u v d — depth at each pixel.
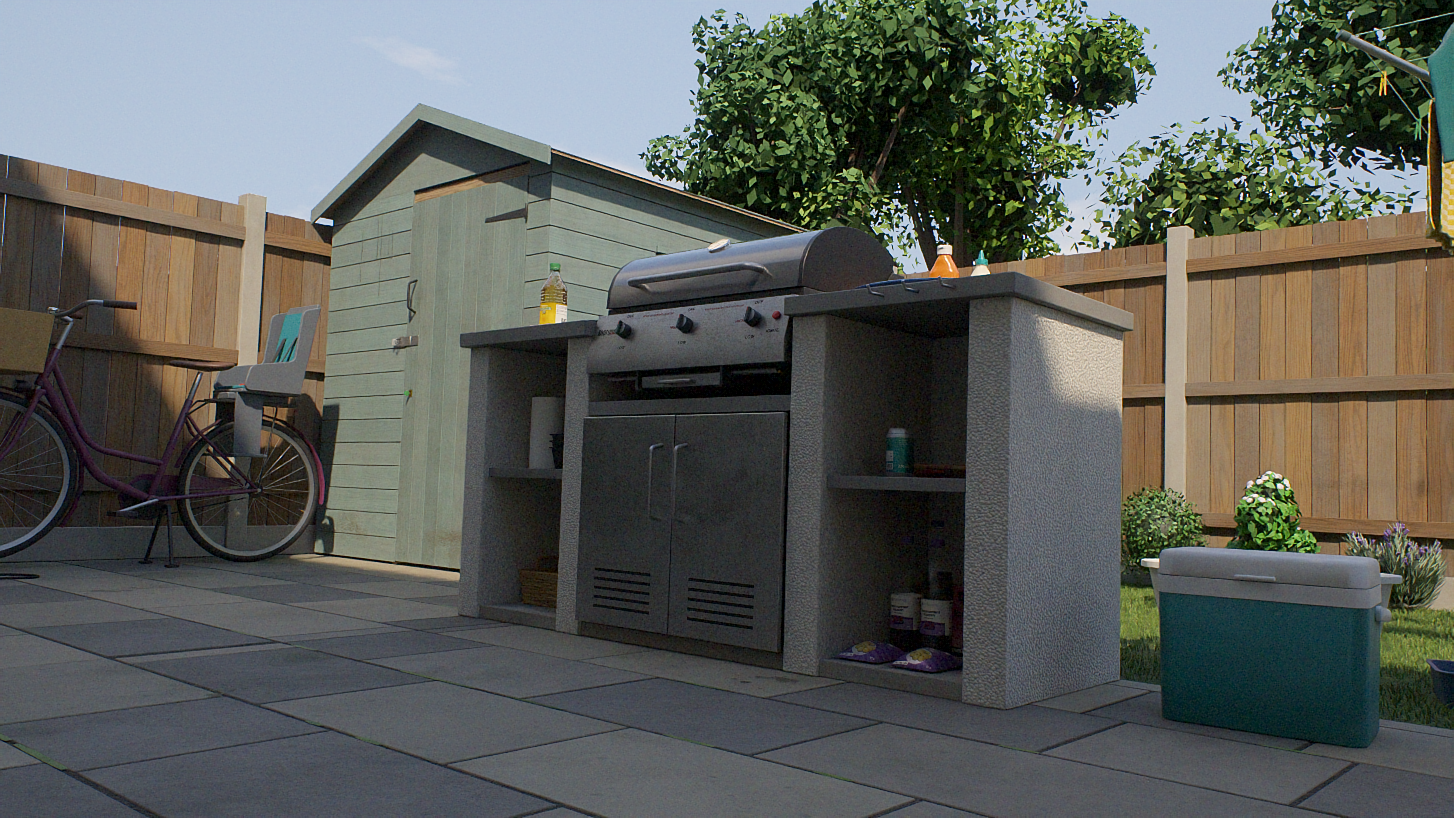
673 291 3.032
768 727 2.013
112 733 1.828
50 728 1.854
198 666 2.461
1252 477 5.463
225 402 5.231
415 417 5.359
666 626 2.868
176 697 2.122
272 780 1.571
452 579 4.708
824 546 2.598
